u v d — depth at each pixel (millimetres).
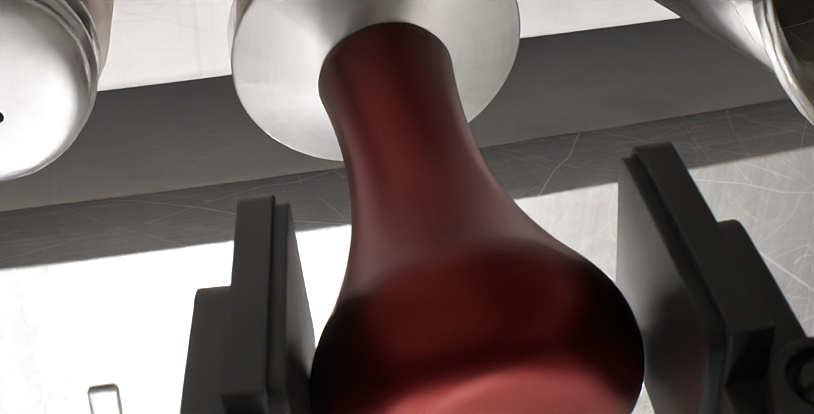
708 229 110
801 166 296
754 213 302
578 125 322
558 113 331
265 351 111
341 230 285
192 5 282
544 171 299
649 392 126
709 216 112
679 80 344
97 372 298
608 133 316
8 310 285
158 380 302
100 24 191
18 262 282
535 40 386
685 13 165
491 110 338
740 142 301
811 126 304
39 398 301
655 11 298
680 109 325
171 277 286
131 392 303
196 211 298
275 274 124
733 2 137
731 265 104
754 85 334
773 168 295
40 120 169
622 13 297
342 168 313
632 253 129
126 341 294
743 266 114
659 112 324
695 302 102
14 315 286
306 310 143
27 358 293
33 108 168
